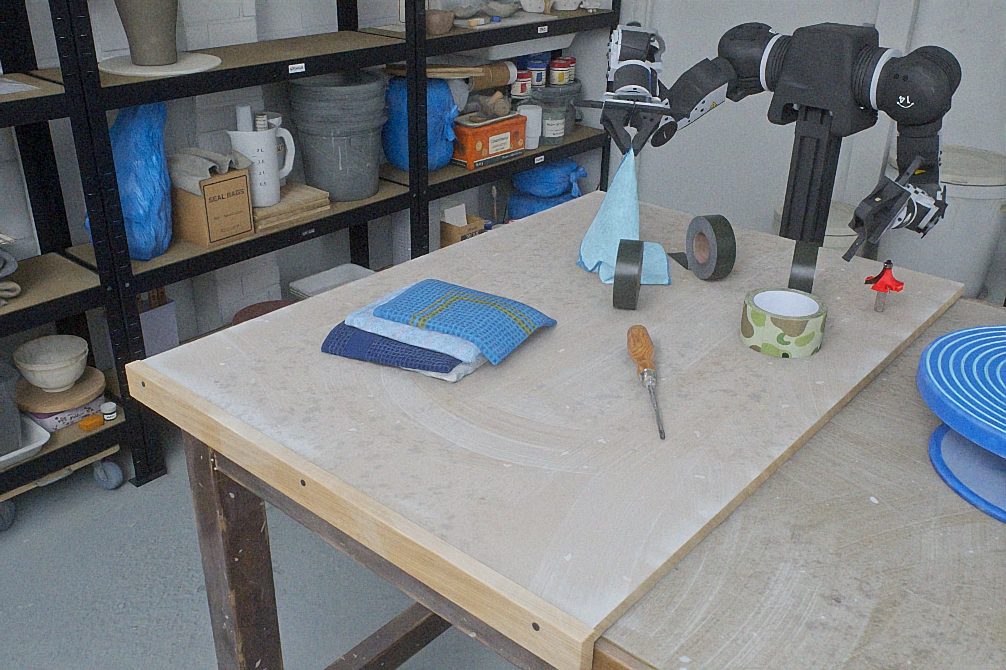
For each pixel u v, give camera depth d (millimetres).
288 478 929
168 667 1894
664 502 879
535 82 3463
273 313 1242
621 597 761
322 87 2615
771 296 1212
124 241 2210
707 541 856
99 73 2202
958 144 2870
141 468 2441
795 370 1123
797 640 746
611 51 1430
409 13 2675
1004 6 2671
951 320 1304
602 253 1398
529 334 1150
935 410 909
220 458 1110
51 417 2294
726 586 802
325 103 2634
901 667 722
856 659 729
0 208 2417
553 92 3448
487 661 1923
